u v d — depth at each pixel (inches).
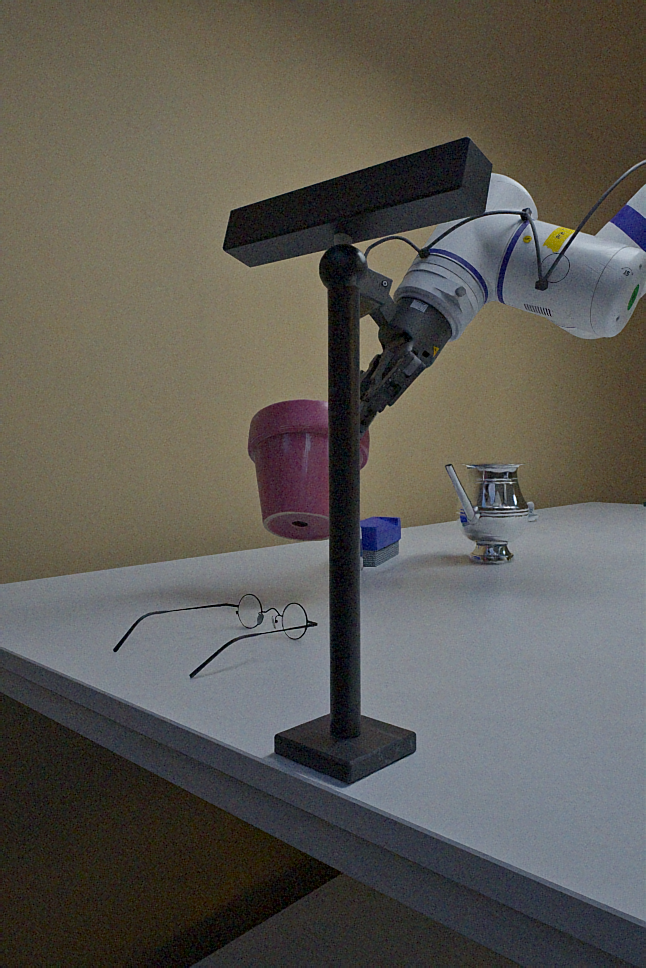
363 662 24.31
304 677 22.79
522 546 51.10
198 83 50.65
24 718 43.70
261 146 54.83
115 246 46.71
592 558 45.64
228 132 52.63
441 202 14.39
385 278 32.74
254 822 17.75
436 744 17.65
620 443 102.39
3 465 42.26
